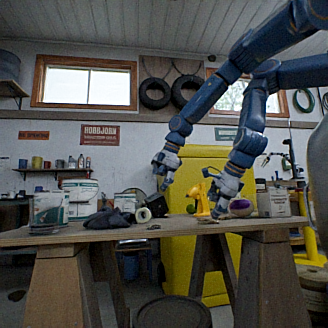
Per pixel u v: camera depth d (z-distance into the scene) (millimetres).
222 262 986
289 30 367
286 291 541
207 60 3637
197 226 557
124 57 3375
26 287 1810
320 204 287
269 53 455
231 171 524
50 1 2577
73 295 465
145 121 3175
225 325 1185
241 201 736
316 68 517
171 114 3297
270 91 641
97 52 3312
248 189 1646
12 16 2749
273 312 521
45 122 2953
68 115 2991
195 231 520
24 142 2850
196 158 1596
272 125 3545
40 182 2782
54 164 2859
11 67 2721
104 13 2791
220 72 585
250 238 614
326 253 286
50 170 2657
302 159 3555
